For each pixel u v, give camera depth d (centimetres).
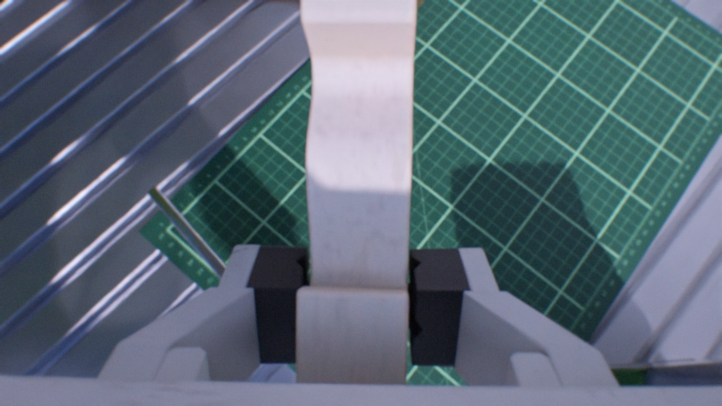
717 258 41.5
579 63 45.1
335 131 9.2
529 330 8.3
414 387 6.3
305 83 43.7
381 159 9.1
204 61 44.3
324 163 9.2
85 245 39.4
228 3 46.1
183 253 39.2
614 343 38.4
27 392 6.1
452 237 40.2
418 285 9.6
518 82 44.3
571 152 42.6
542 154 42.4
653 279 39.9
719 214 41.6
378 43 8.9
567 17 46.4
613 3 47.1
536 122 43.3
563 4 46.8
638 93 44.4
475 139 42.6
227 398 6.1
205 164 41.3
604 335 38.5
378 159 9.1
